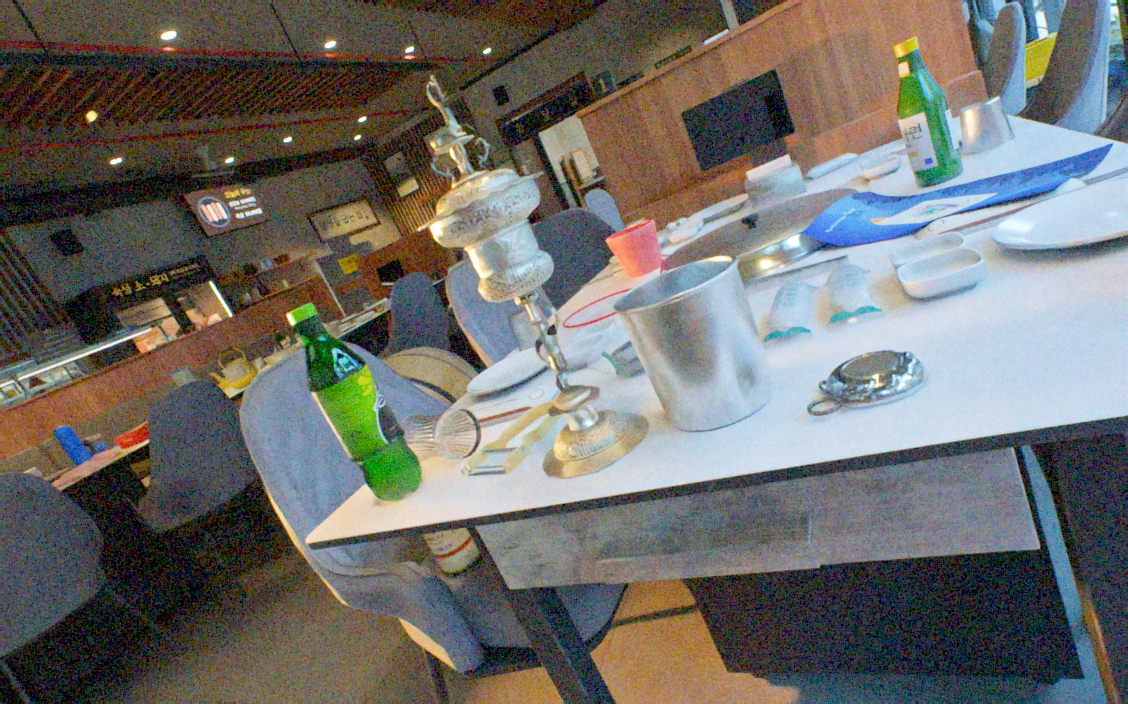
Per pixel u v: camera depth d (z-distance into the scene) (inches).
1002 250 23.02
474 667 34.85
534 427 27.04
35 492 77.65
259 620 88.54
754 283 32.04
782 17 60.44
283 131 273.99
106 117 175.64
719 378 18.81
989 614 34.37
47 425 135.72
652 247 48.46
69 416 139.48
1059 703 34.83
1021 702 35.65
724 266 20.46
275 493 38.21
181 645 89.14
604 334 33.14
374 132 355.35
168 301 239.59
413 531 22.91
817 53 60.62
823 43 60.09
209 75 178.20
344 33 200.17
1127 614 16.67
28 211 203.76
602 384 28.51
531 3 244.63
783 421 18.17
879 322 21.73
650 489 17.94
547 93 327.03
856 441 15.64
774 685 43.23
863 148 59.76
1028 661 34.71
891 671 38.51
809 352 21.92
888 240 30.20
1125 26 113.70
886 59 58.78
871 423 16.10
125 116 178.91
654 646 51.41
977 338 17.82
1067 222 22.33
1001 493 14.67
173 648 92.47
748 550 16.88
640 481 18.53
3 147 174.10
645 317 18.69
